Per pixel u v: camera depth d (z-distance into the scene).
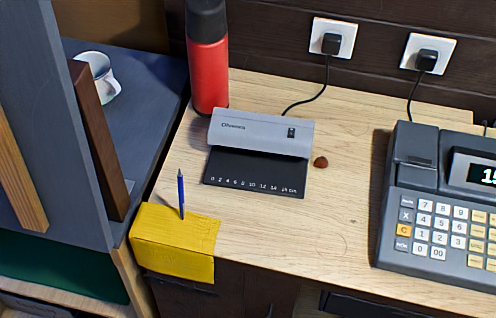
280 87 1.147
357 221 0.954
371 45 1.041
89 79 0.707
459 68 1.032
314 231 0.943
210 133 0.964
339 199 0.981
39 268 1.355
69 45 1.225
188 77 1.167
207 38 0.925
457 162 0.898
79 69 0.686
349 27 1.009
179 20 1.114
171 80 1.160
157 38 1.284
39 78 0.634
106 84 1.084
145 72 1.174
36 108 0.676
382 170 1.019
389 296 0.873
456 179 0.899
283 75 1.164
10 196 0.816
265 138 0.953
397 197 0.911
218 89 1.032
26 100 0.669
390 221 0.896
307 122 0.972
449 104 1.110
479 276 0.853
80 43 1.229
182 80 1.159
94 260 1.369
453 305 0.863
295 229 0.945
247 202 0.978
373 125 1.084
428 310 0.872
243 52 1.143
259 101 1.123
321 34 1.038
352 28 1.009
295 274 0.896
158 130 1.078
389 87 1.115
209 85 1.016
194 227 0.947
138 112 1.106
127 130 1.078
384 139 1.063
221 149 1.033
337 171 1.018
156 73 1.172
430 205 0.898
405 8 0.957
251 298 1.028
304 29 1.051
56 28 0.594
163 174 1.015
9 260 1.365
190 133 1.073
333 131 1.075
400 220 0.893
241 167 1.008
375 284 0.885
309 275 0.894
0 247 1.383
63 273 1.345
